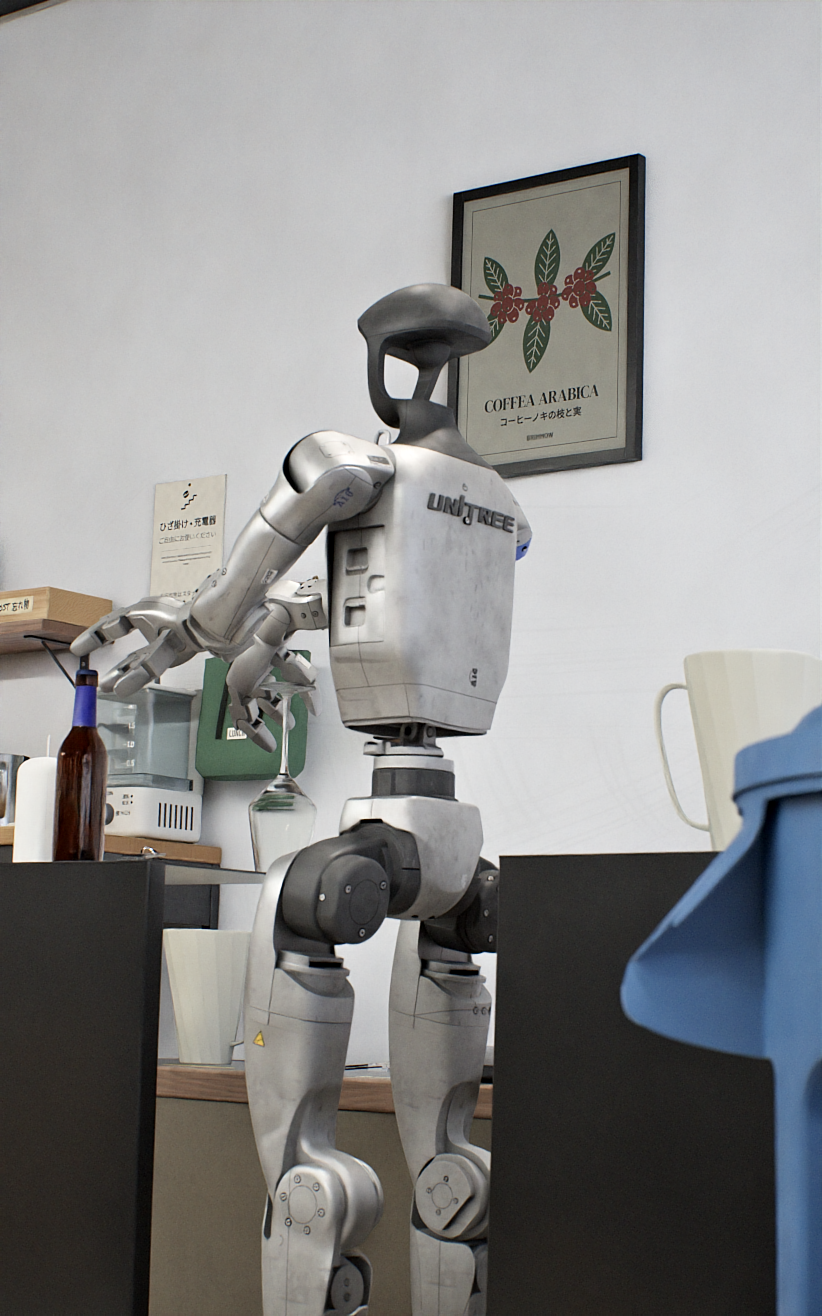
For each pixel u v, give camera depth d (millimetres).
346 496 2408
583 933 2235
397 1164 2977
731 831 2247
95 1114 2581
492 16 3745
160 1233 3201
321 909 2344
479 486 2507
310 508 2405
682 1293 2117
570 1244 2197
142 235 4161
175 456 4037
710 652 2255
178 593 3984
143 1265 2531
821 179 3340
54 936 2656
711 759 2262
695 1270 2112
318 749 3760
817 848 1357
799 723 1459
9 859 3554
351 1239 2314
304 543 2436
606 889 2226
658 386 3463
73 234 4271
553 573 3532
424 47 3823
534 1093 2245
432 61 3809
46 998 2651
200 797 3836
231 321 4000
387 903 2392
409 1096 2544
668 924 1436
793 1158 1364
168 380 4072
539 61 3676
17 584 4234
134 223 4178
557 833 3467
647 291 3496
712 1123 2123
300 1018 2345
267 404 3925
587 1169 2197
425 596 2427
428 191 3777
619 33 3589
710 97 3472
